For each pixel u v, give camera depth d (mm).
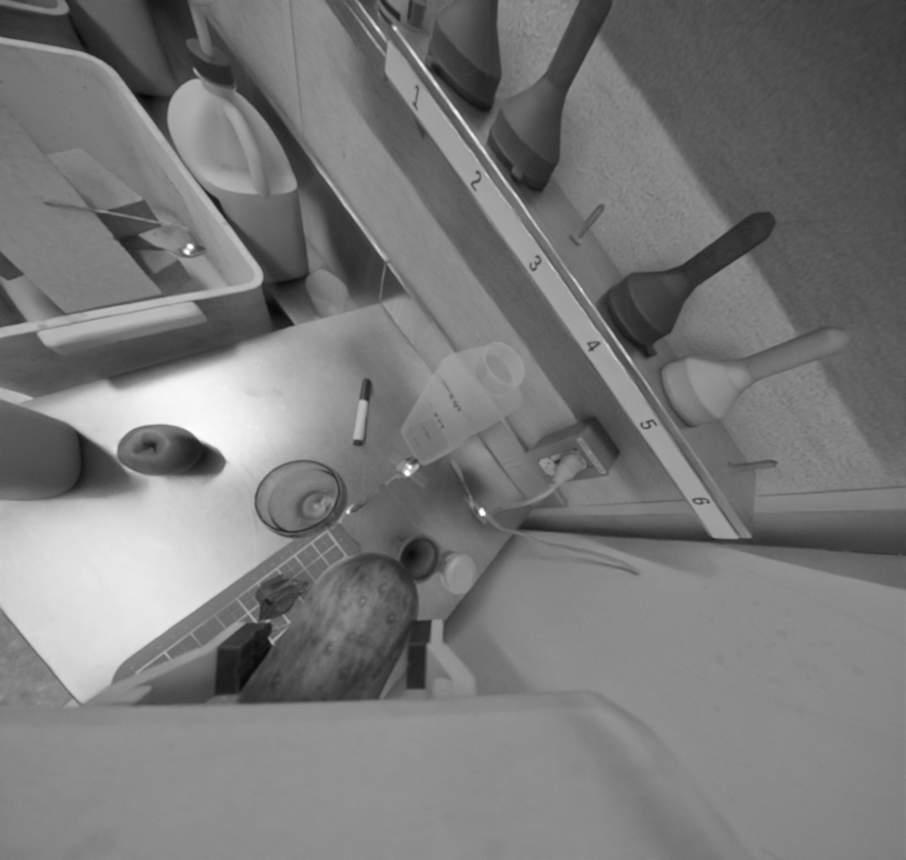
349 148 394
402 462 454
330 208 487
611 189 219
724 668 207
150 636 272
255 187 393
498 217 210
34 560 251
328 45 324
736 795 155
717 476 210
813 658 182
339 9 215
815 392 200
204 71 307
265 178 387
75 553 265
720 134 167
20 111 354
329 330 472
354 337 491
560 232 210
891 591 184
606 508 426
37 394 317
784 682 181
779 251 176
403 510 438
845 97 134
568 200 240
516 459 507
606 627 299
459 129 194
